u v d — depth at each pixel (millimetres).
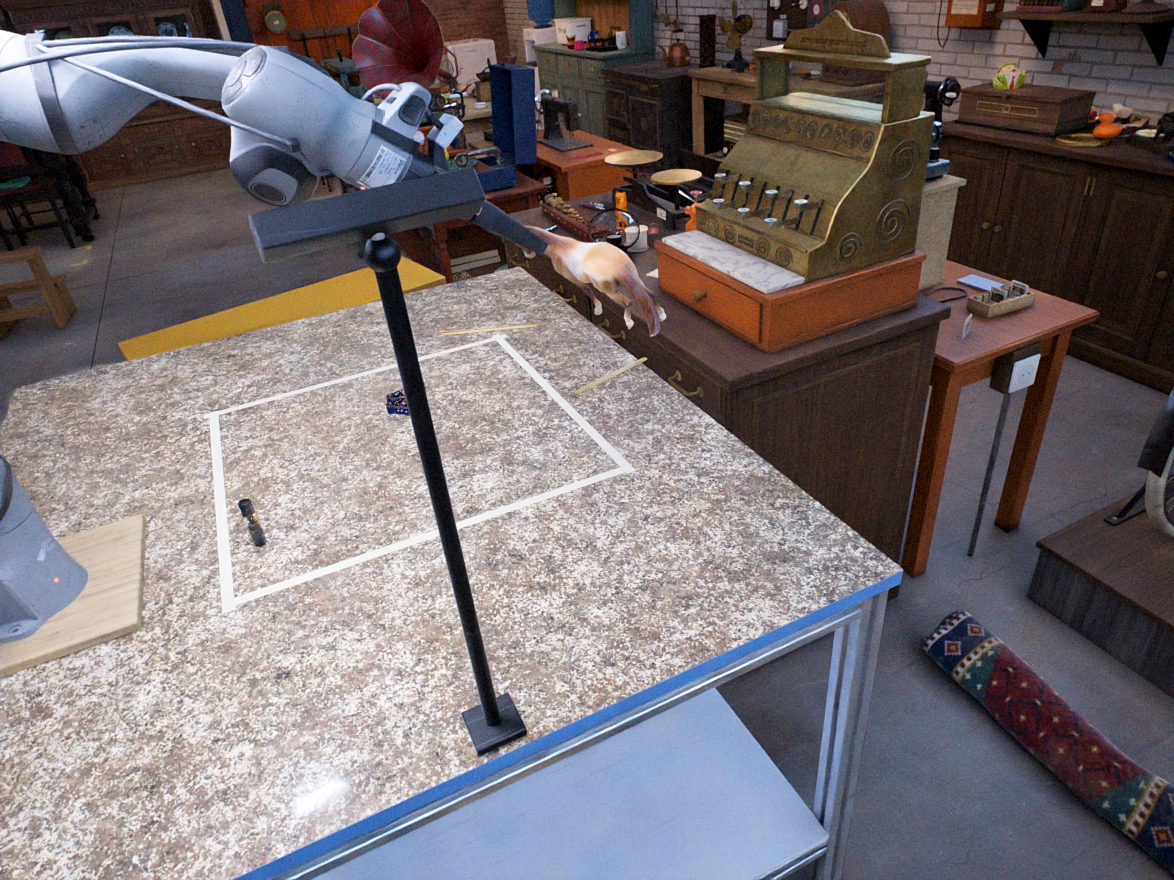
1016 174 3187
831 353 1569
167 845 802
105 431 1580
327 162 825
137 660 1029
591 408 1492
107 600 1113
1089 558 1934
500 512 1236
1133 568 1892
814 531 1134
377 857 1400
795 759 1753
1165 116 2982
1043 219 3143
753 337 1573
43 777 886
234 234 5831
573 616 1030
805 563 1078
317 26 6430
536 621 1028
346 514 1267
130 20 7170
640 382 1564
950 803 1635
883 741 1772
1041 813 1601
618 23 6659
